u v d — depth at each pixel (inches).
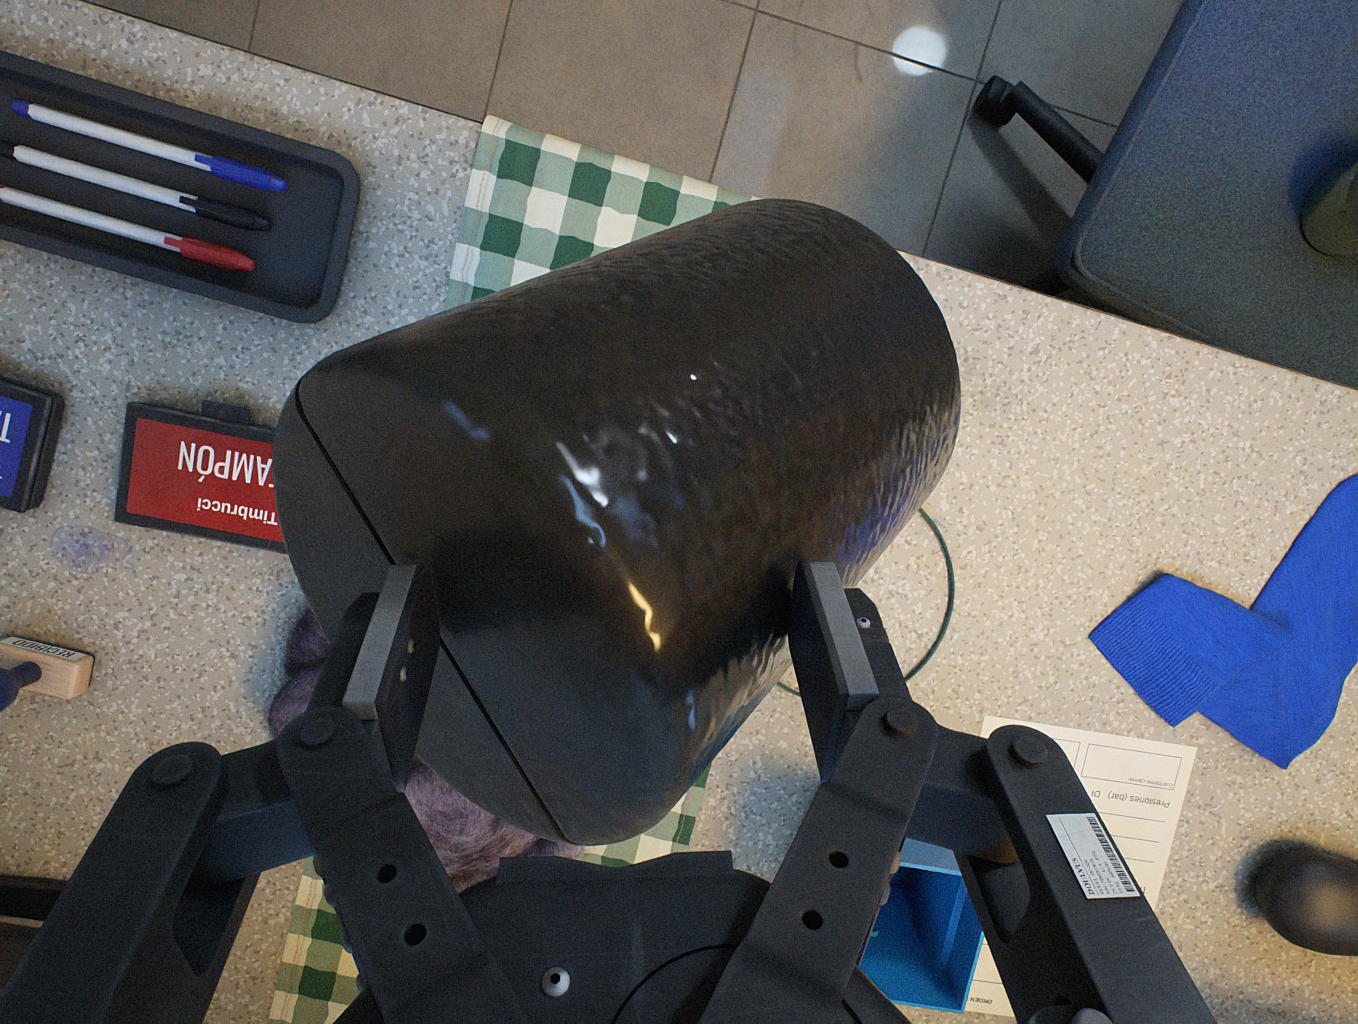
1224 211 30.25
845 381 7.61
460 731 7.42
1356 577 21.05
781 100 46.64
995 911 4.90
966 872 5.20
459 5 45.33
